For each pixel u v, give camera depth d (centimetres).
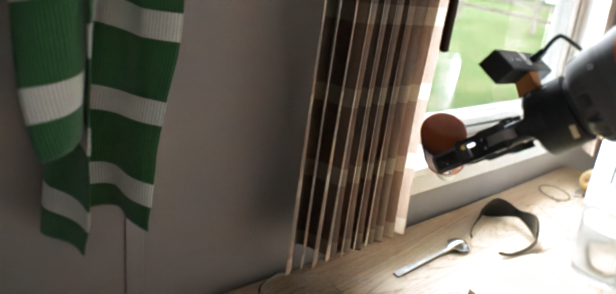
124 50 45.5
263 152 64.8
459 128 52.7
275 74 62.2
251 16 57.5
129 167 48.5
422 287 73.2
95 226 52.8
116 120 48.1
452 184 98.2
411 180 72.0
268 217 68.9
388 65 61.2
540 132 44.1
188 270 62.7
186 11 52.3
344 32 58.0
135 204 49.6
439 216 95.8
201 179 59.9
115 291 56.7
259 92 61.5
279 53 61.6
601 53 39.9
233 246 66.3
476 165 99.8
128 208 50.4
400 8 59.2
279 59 61.9
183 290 63.1
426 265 79.0
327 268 74.9
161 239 58.7
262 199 67.1
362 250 80.9
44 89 34.1
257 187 65.9
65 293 52.6
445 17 61.1
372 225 69.3
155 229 57.8
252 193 65.7
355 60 58.2
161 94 45.8
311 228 66.1
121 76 46.4
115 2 44.6
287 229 72.0
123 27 44.9
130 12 44.2
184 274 62.5
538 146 116.5
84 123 40.2
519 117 50.2
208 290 65.8
